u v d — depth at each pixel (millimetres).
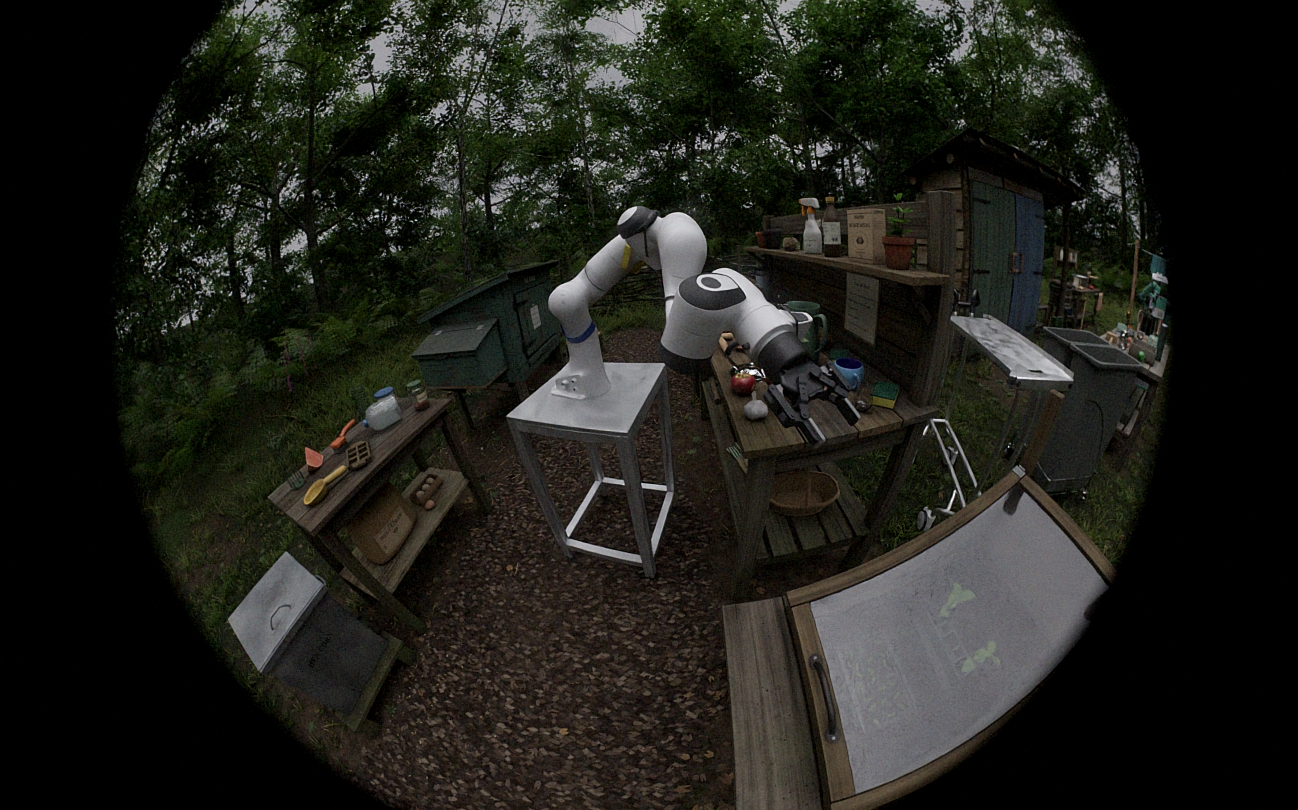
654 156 25895
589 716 480
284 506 480
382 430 1021
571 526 1229
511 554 1189
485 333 1817
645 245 760
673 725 440
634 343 4108
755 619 426
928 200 482
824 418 669
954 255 470
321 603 369
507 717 432
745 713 238
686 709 493
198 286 2221
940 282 468
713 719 442
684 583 1011
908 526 926
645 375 1138
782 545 817
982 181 1477
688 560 1122
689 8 5172
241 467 1227
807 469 917
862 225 687
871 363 866
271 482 1243
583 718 471
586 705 521
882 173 7460
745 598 889
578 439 868
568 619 872
